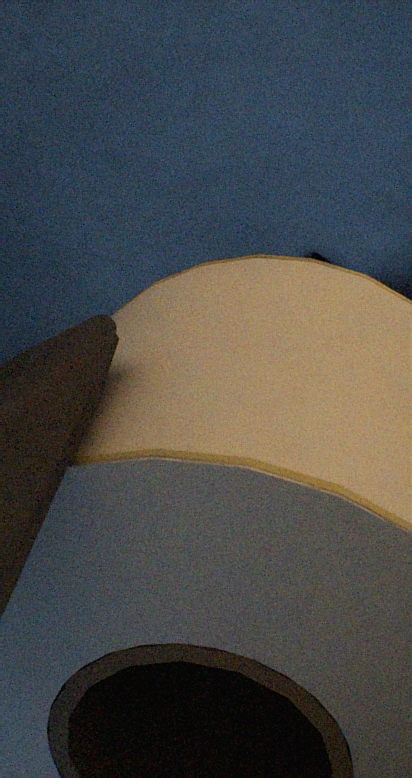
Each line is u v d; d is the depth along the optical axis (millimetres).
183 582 81
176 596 82
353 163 1723
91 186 2067
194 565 80
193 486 77
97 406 91
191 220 2049
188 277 128
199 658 84
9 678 90
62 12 1636
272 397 88
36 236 2320
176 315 112
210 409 85
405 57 1465
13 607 86
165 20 1576
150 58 1669
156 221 2097
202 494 77
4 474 65
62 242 2303
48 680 89
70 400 80
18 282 2549
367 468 81
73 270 2397
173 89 1720
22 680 90
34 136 1980
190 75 1673
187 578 81
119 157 1947
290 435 82
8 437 67
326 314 111
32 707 91
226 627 82
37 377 78
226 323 106
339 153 1714
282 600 80
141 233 2156
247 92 1662
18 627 87
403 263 1918
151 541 80
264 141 1758
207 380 91
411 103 1546
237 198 1931
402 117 1581
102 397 93
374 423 90
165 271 2256
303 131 1698
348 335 107
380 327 114
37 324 2720
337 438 84
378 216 1824
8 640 88
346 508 75
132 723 107
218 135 1788
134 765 103
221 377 92
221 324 105
